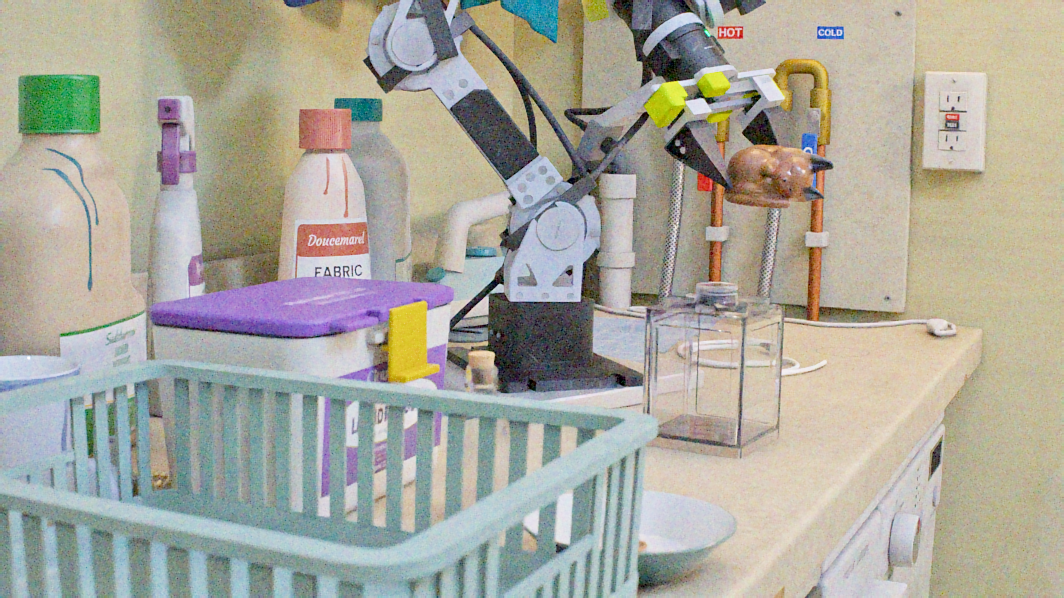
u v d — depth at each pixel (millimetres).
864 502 974
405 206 1270
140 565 458
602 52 1774
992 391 1614
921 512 1380
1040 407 1590
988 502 1629
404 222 1266
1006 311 1597
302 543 432
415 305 823
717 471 924
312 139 1137
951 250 1619
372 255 1243
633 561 623
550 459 654
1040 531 1603
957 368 1407
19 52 1045
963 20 1582
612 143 1220
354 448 798
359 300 826
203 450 743
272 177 1371
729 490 876
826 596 983
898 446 1093
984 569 1638
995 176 1586
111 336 905
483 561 475
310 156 1142
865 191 1643
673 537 743
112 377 706
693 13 1152
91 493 734
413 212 1634
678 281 1762
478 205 1542
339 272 1149
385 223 1241
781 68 1641
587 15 1196
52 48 1078
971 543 1643
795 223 1686
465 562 458
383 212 1239
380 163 1238
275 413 720
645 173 1766
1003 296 1597
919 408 1181
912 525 1214
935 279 1631
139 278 1171
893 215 1631
